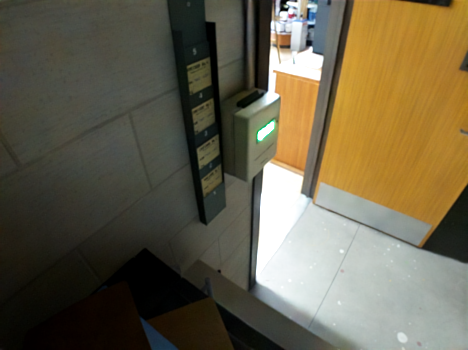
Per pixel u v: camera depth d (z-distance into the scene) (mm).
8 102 318
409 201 1702
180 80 548
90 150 448
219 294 748
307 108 2154
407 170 1596
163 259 763
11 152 343
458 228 1975
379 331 1438
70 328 421
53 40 333
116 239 579
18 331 444
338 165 1875
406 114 1421
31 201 391
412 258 1794
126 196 559
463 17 1043
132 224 605
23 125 343
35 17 305
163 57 500
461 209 2127
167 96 549
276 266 1798
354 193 1927
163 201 668
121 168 521
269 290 1667
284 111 2307
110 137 473
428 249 1843
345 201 2014
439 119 1332
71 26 345
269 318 693
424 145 1453
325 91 1682
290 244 1932
